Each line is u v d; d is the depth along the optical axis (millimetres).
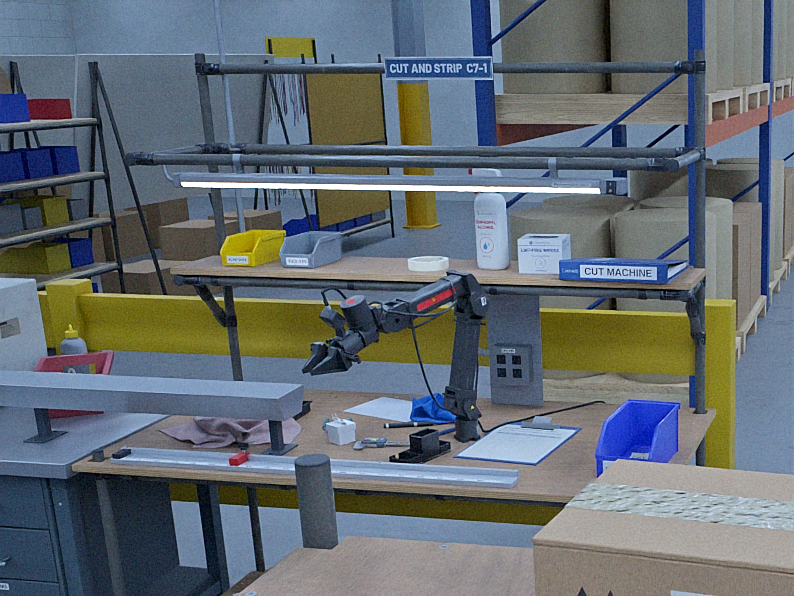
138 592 3475
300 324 3806
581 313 3608
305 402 3425
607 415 3378
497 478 2843
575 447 3103
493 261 3250
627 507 758
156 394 3032
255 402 2990
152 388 3167
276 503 4000
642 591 701
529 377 3412
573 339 3658
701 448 3425
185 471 2939
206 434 3218
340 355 2776
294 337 3821
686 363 3593
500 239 3235
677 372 3606
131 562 3436
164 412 3066
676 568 690
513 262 3375
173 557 3635
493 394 3488
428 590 882
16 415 3408
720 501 767
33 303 3583
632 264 3057
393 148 3336
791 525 728
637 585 701
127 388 3180
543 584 719
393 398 3558
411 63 3250
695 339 3286
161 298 3858
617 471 825
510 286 3160
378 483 2849
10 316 3494
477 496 2808
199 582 3749
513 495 2789
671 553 689
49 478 3077
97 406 3095
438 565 925
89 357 3602
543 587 720
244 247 3439
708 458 3647
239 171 3061
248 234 3457
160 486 3554
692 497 775
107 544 3087
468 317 3066
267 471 2922
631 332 3604
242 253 3320
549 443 3125
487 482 2820
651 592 699
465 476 2858
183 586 3722
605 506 760
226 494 4026
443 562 930
